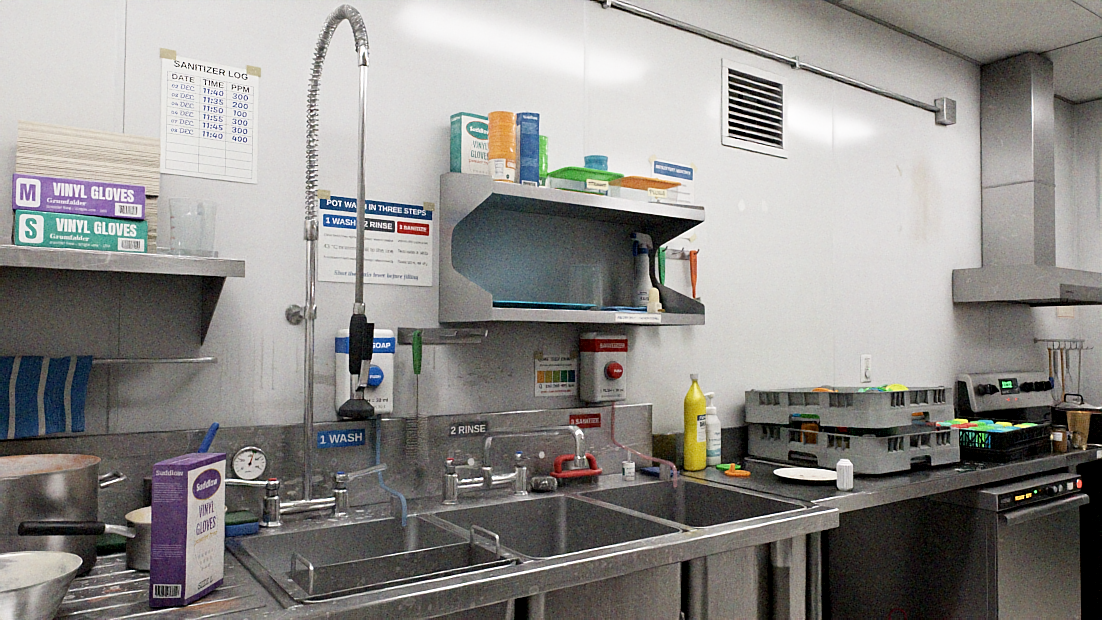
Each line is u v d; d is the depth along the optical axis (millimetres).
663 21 2483
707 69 2613
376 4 1931
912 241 3322
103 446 1546
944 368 3451
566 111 2266
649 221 2323
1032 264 3225
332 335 1849
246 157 1741
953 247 3517
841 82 3050
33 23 1518
